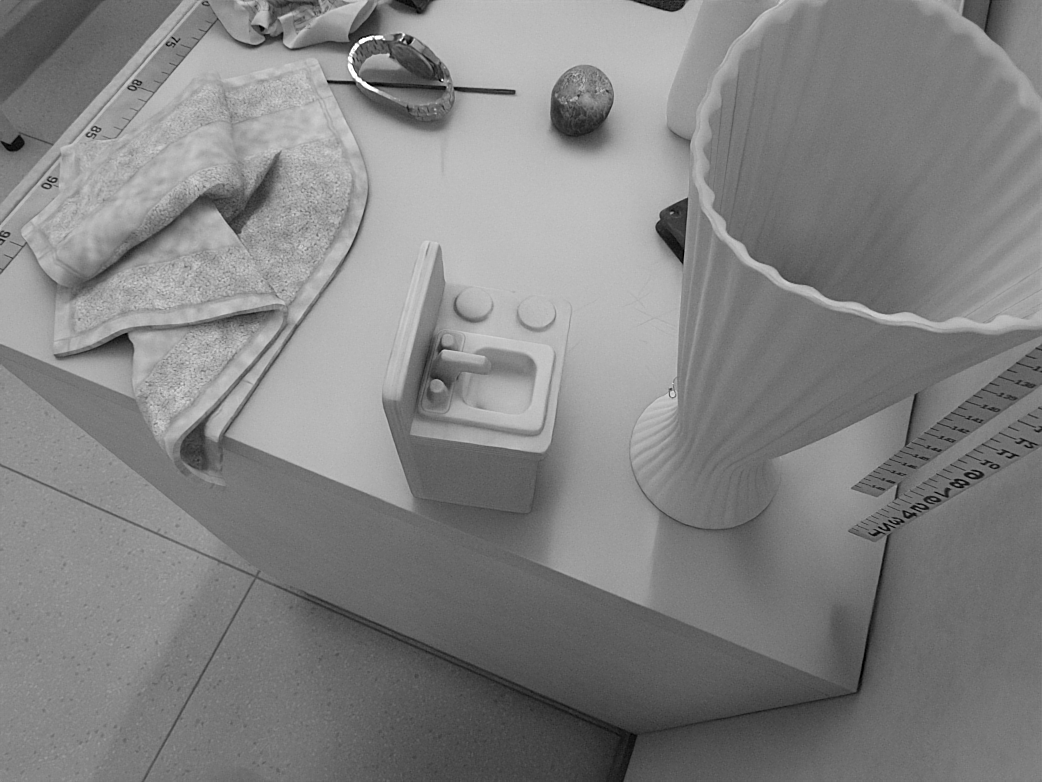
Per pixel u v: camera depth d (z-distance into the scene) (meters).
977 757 0.270
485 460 0.353
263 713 1.072
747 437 0.314
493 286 0.485
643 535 0.417
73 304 0.467
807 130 0.278
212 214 0.467
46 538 1.173
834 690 0.396
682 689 0.569
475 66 0.570
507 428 0.337
